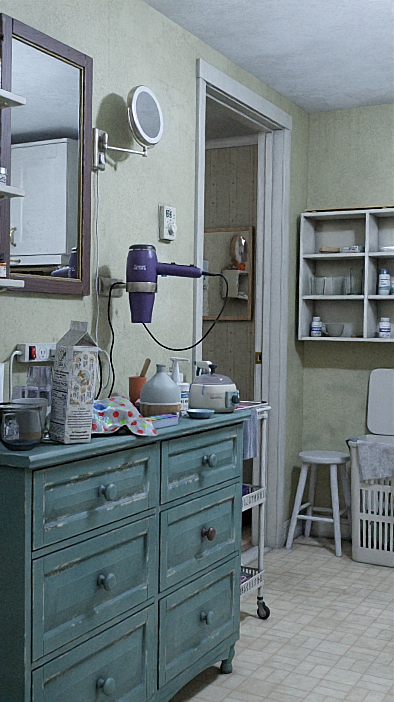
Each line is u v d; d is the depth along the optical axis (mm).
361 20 2892
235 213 4746
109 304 2589
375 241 3947
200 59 3083
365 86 3687
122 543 1934
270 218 3896
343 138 4075
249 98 3481
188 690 2388
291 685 2430
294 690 2397
